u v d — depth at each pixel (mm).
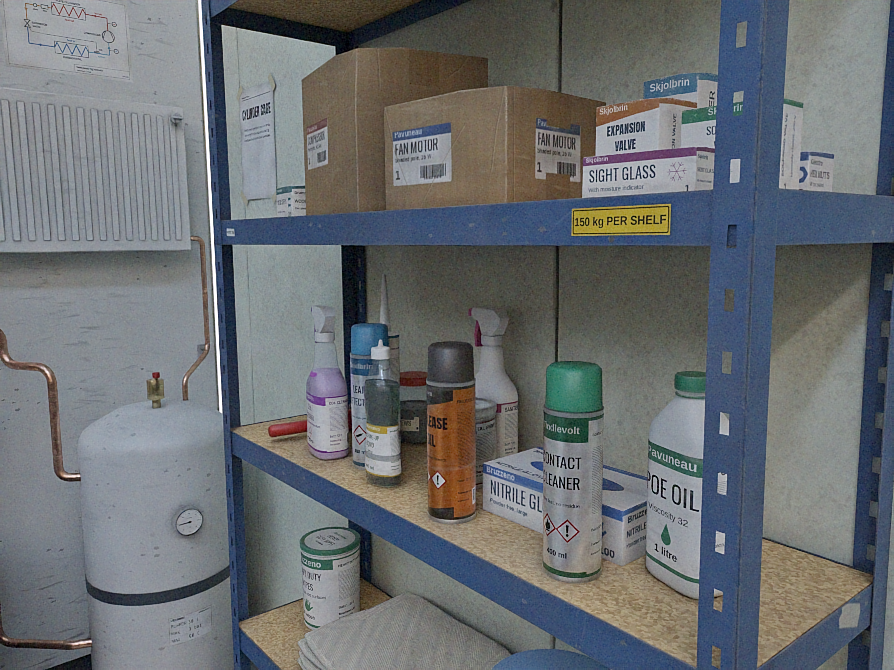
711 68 917
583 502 779
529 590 789
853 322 811
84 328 1983
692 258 960
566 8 1089
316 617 1456
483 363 1183
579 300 1117
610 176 714
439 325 1399
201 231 2161
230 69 2046
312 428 1244
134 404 1937
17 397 1897
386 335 1173
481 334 1220
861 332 805
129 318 2054
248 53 1948
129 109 1936
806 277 847
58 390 1957
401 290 1488
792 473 880
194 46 2101
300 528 1951
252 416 2138
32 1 1840
